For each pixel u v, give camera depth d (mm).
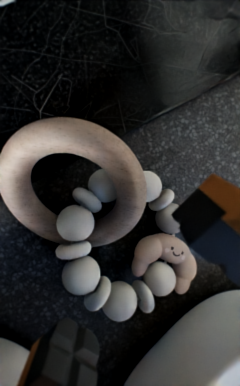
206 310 98
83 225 76
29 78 90
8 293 98
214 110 109
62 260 101
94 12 93
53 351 58
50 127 63
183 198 108
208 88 102
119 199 76
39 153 68
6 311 98
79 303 103
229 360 75
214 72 102
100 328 105
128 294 81
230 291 107
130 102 97
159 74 98
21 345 100
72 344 64
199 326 93
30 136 65
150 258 89
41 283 100
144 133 104
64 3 91
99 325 105
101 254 103
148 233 106
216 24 101
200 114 108
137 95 97
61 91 92
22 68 90
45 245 100
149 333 108
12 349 89
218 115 109
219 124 109
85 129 63
